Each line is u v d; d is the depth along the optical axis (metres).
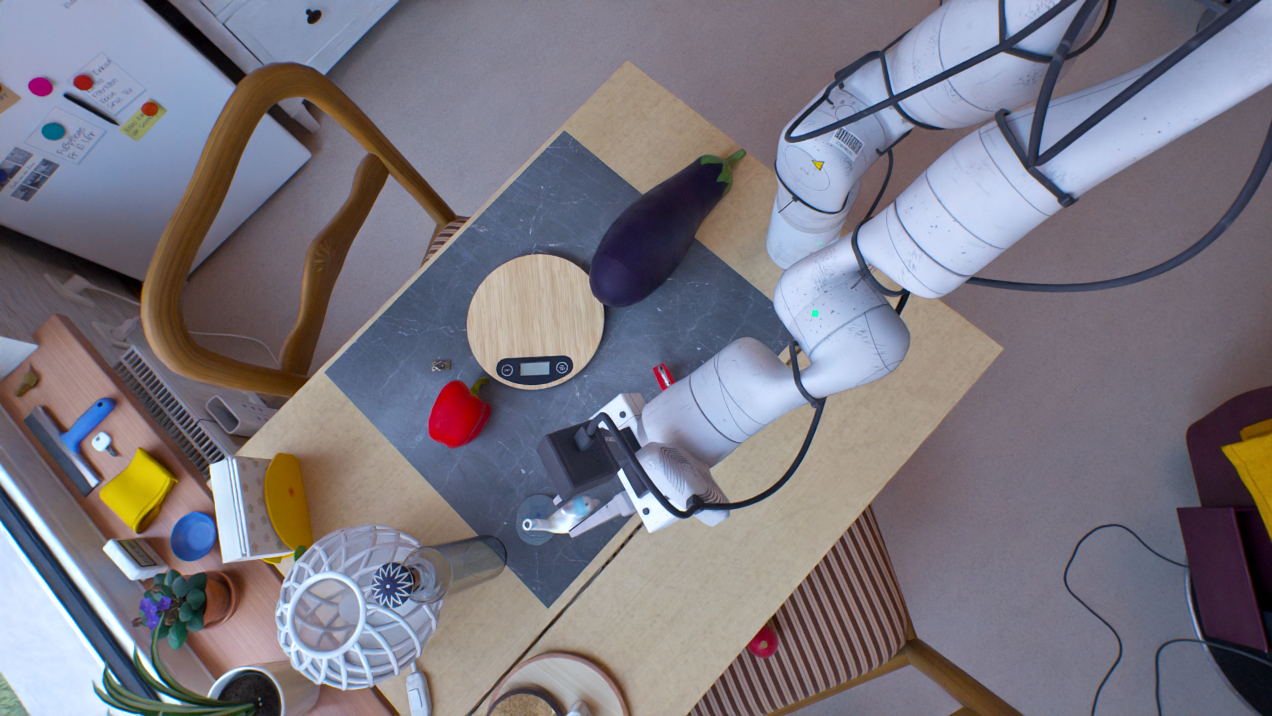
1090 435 1.577
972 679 0.958
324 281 1.135
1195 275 1.632
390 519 0.954
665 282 0.988
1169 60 0.311
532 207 1.036
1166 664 1.460
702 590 0.890
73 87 1.341
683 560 0.901
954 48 0.462
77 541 1.144
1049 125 0.371
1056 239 1.685
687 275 0.987
